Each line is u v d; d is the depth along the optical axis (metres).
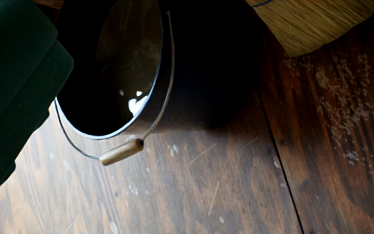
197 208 1.516
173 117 1.368
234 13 1.505
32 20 0.084
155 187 1.590
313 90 1.377
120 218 1.644
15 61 0.079
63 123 1.788
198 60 1.347
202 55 1.354
